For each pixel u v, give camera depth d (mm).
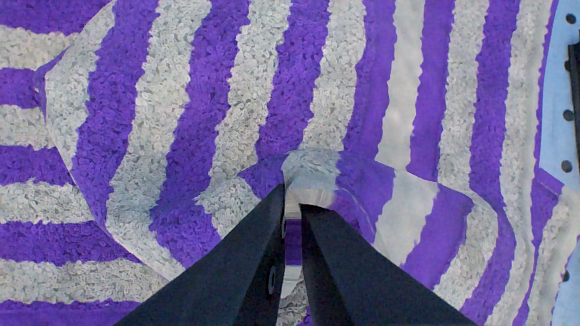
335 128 163
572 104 214
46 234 173
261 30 164
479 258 137
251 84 161
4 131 176
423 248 120
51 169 177
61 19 177
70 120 147
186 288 67
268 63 162
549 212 200
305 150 114
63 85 149
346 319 63
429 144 182
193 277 70
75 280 170
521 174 192
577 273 201
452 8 204
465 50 202
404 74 182
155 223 129
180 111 157
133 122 151
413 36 192
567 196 202
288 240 103
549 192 201
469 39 204
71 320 165
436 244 124
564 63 222
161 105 155
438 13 202
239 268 73
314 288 90
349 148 164
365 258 75
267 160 128
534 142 196
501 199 184
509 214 180
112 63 152
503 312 149
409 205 119
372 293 65
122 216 135
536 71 205
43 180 176
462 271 131
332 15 172
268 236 84
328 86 164
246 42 162
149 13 158
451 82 194
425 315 60
